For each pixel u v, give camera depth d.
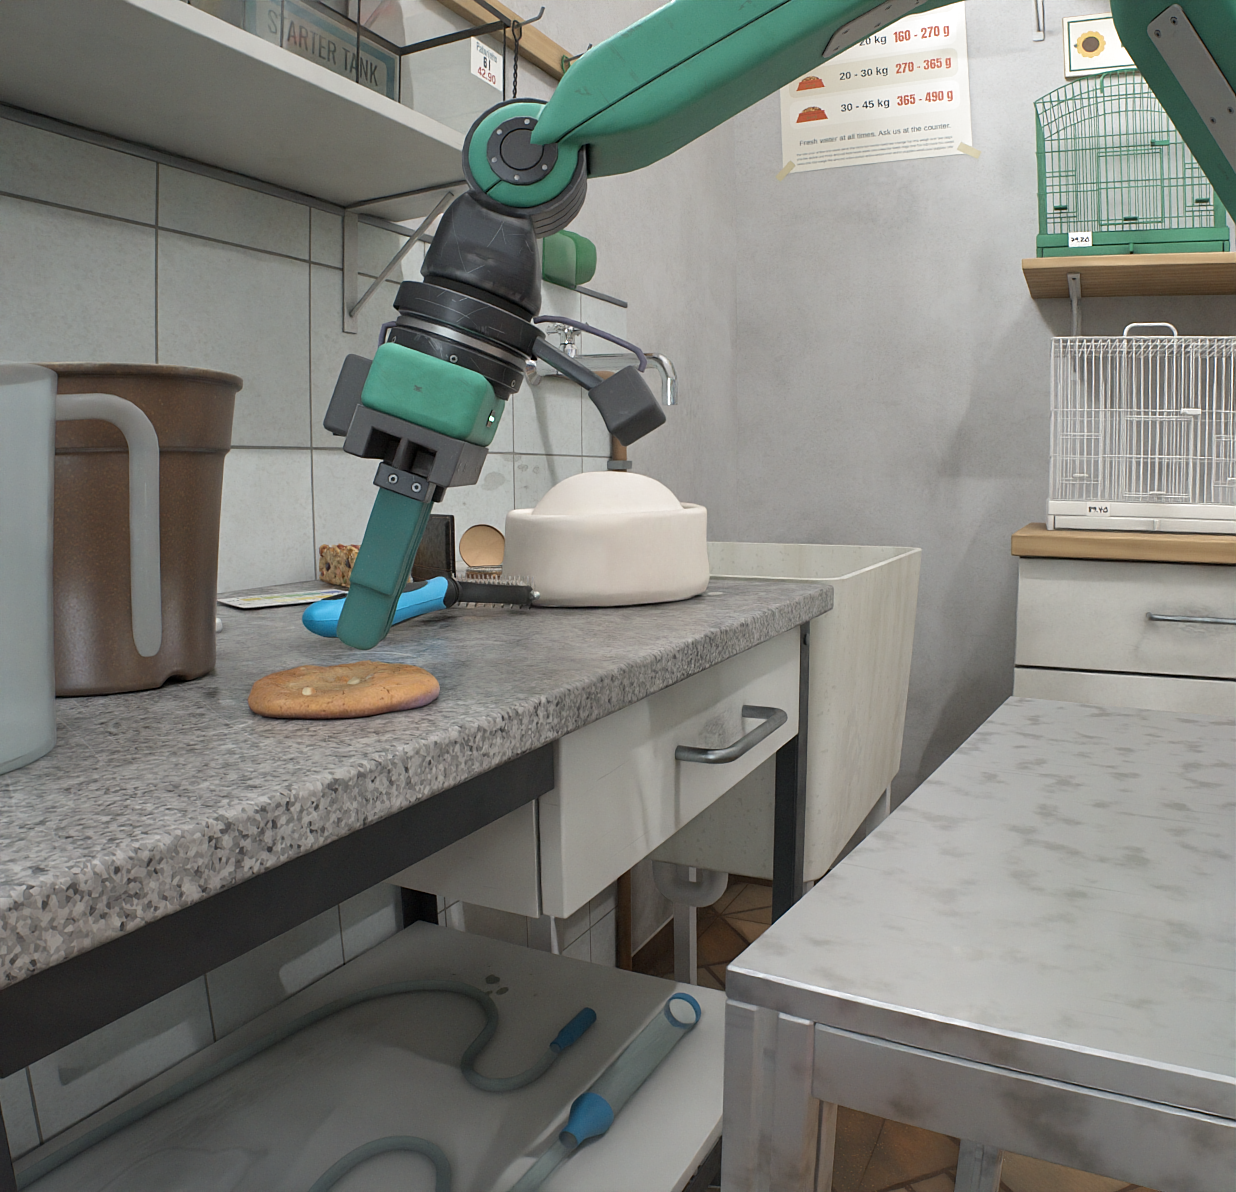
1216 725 0.758
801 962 0.396
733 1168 0.405
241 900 0.315
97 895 0.242
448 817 0.423
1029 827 0.545
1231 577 1.372
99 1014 0.263
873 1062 0.366
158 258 0.814
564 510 0.786
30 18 0.544
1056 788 0.614
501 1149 0.751
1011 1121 0.337
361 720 0.405
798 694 0.904
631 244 1.683
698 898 1.371
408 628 0.667
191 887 0.272
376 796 0.349
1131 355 1.728
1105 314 1.840
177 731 0.382
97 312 0.763
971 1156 0.913
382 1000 0.990
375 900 1.141
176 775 0.322
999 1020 0.342
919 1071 0.356
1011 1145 0.338
